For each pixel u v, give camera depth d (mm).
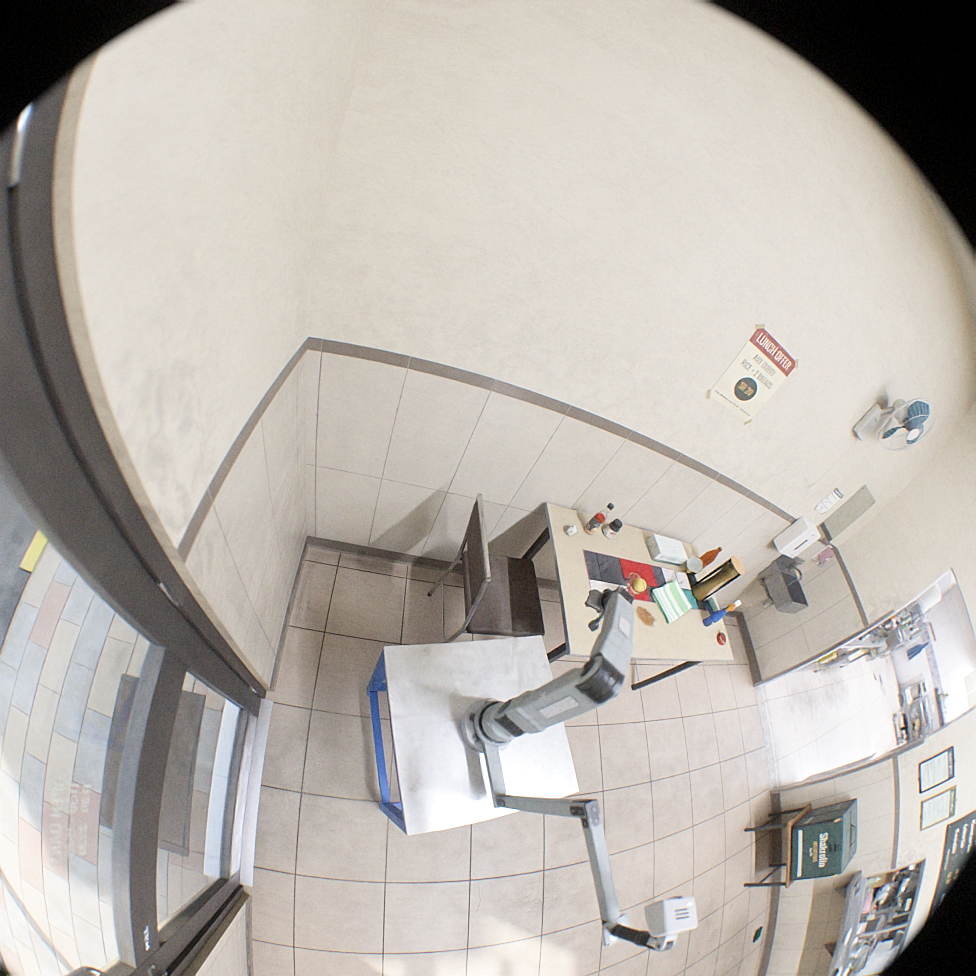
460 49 274
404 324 992
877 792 852
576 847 1436
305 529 1839
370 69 322
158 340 330
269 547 1178
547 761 1041
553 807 621
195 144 174
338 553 2036
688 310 841
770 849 1507
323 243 760
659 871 1390
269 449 958
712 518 1675
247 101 180
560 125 454
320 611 1818
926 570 948
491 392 1194
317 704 1558
